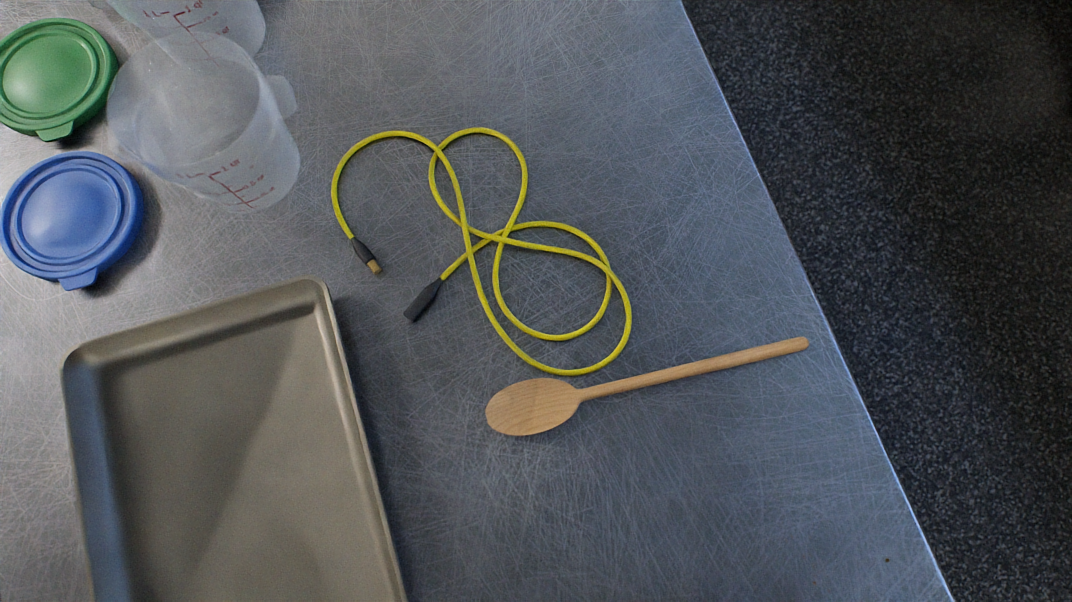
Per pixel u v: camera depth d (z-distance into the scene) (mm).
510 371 601
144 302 617
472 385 597
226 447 581
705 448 583
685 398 594
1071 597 1373
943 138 1650
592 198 645
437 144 660
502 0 705
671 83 679
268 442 582
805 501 571
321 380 596
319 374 598
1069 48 1718
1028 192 1612
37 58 673
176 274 624
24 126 651
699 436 586
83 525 542
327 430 585
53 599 550
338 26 696
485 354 605
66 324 612
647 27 696
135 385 595
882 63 1706
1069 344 1513
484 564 558
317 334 607
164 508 567
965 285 1550
